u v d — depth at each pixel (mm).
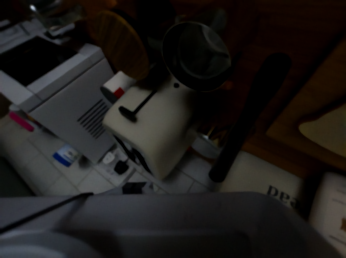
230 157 145
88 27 447
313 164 333
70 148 568
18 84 401
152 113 315
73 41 498
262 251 54
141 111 319
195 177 633
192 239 66
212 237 66
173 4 258
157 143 304
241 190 383
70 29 413
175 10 263
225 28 159
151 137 298
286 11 187
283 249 52
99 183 664
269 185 381
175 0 251
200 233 68
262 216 73
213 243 63
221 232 67
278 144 349
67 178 693
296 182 379
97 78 492
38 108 395
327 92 207
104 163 674
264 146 381
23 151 801
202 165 657
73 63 427
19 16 1103
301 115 250
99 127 583
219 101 360
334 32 178
